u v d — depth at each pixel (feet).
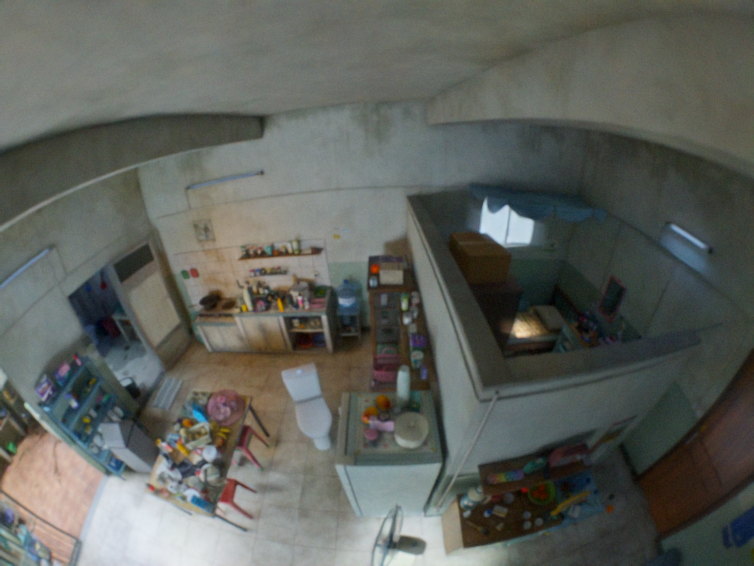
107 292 13.761
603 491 5.996
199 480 5.342
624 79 1.053
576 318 11.331
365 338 14.285
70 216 6.187
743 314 2.468
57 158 1.853
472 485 5.114
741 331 2.524
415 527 6.595
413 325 7.152
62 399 5.466
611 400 3.475
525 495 5.026
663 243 5.697
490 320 6.650
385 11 1.605
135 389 10.355
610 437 4.426
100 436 6.649
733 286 2.865
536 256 12.141
